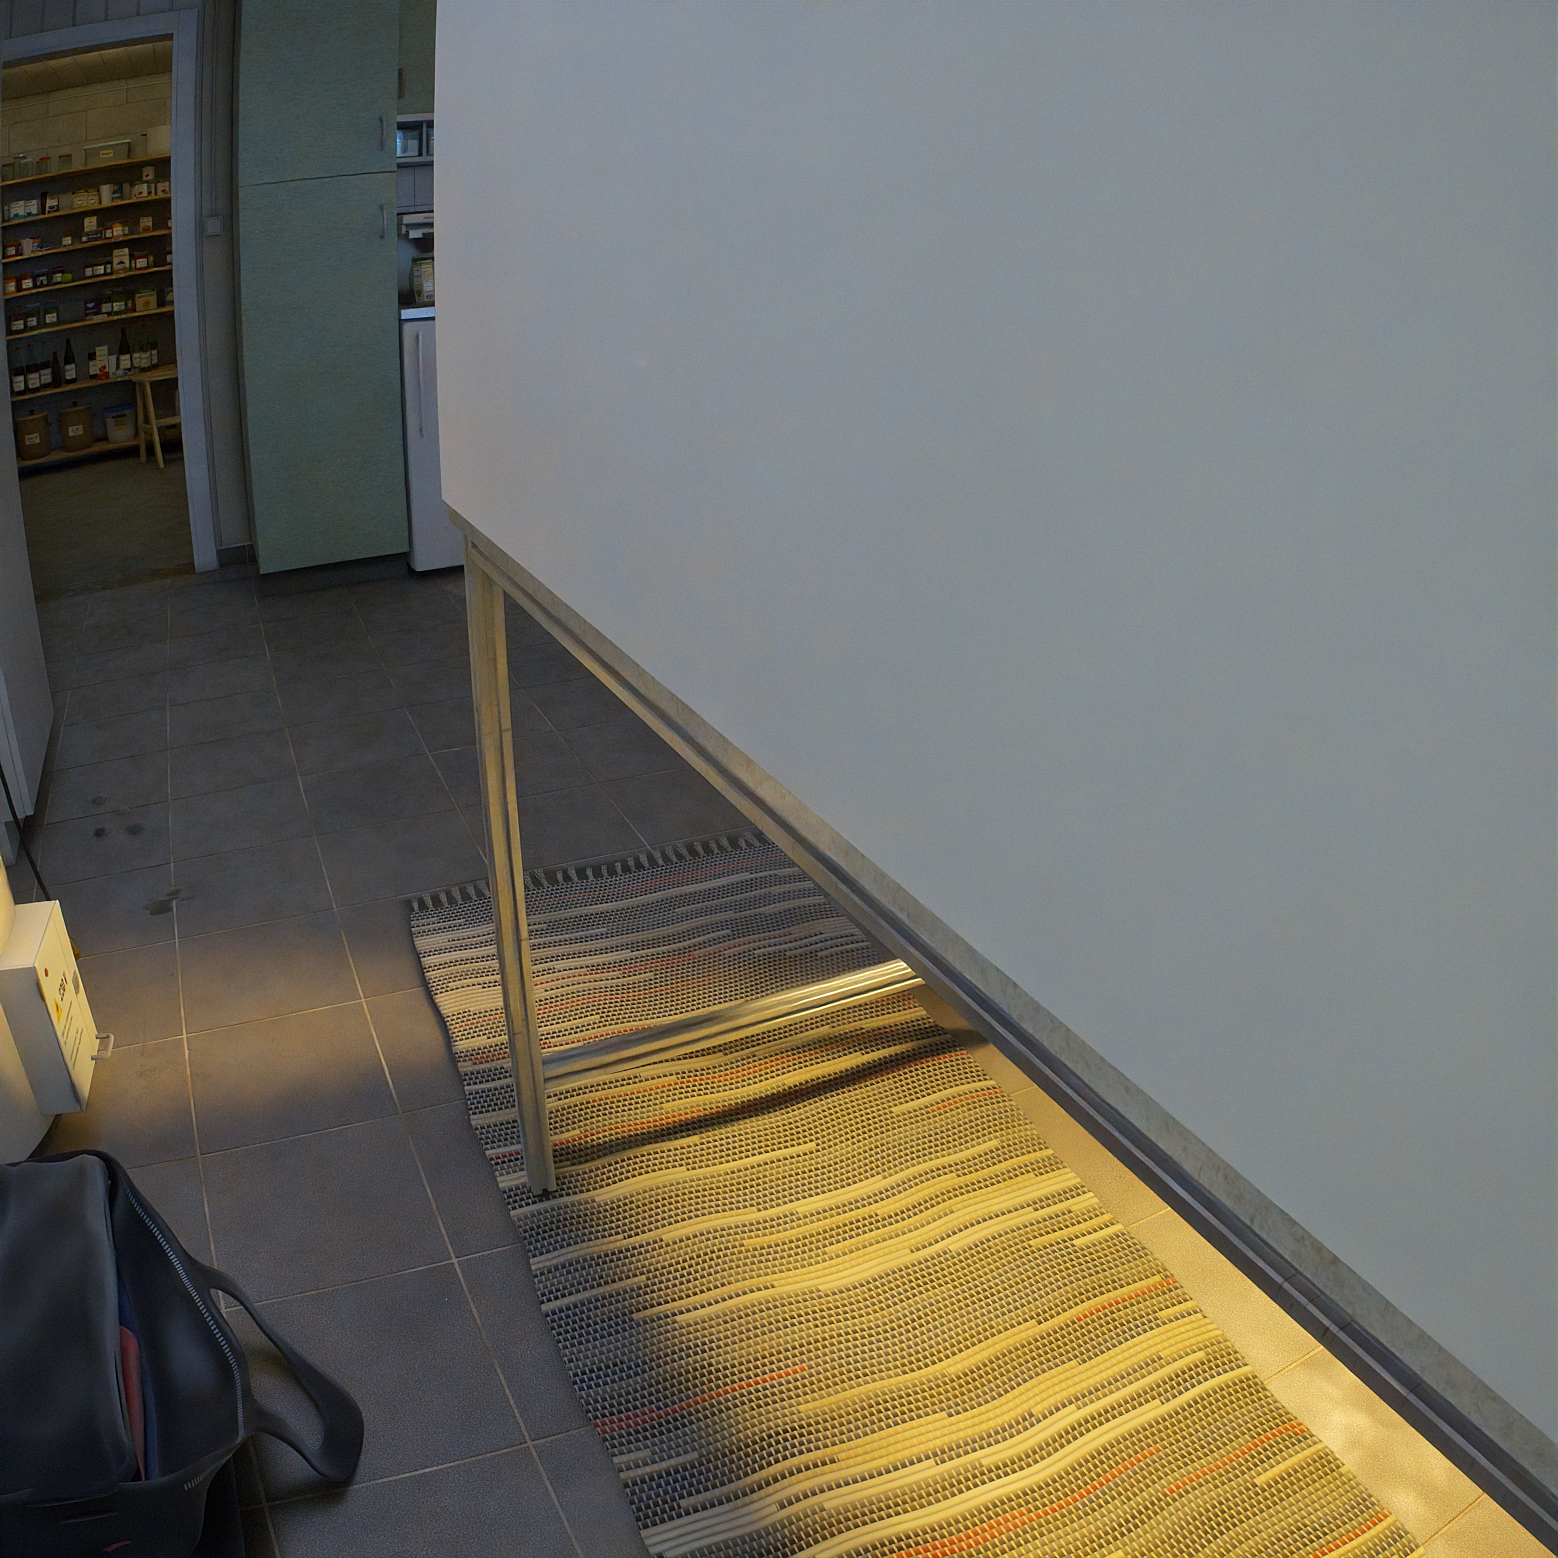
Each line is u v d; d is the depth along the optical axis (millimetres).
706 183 553
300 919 2118
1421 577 267
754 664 608
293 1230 1447
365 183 3351
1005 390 395
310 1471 1118
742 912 2173
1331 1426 1173
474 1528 1079
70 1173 1136
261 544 3692
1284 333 287
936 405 432
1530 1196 259
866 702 519
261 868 2274
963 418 420
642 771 2690
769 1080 1763
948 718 467
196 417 3918
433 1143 1620
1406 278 248
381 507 3822
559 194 735
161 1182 1497
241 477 4096
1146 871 381
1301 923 324
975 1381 1272
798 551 546
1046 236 358
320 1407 1171
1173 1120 397
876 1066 1794
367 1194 1520
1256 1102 351
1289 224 274
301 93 3132
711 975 1999
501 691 1232
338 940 2063
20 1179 1110
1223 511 322
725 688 644
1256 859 337
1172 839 368
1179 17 282
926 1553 1065
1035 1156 1609
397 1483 1120
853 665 522
